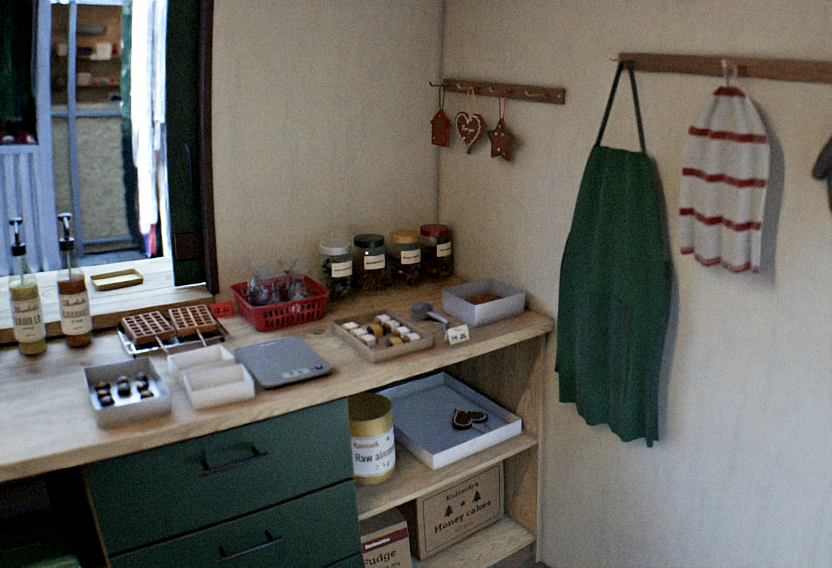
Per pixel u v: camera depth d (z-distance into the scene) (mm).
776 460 1342
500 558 1781
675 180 1510
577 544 1788
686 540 1513
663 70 1506
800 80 1279
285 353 1395
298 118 1777
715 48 1424
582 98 1698
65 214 1259
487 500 1911
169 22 1538
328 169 1862
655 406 1506
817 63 1252
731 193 1328
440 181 2149
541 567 1876
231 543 1147
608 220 1591
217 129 1604
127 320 1394
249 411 1170
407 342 1506
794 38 1296
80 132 4175
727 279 1423
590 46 1672
